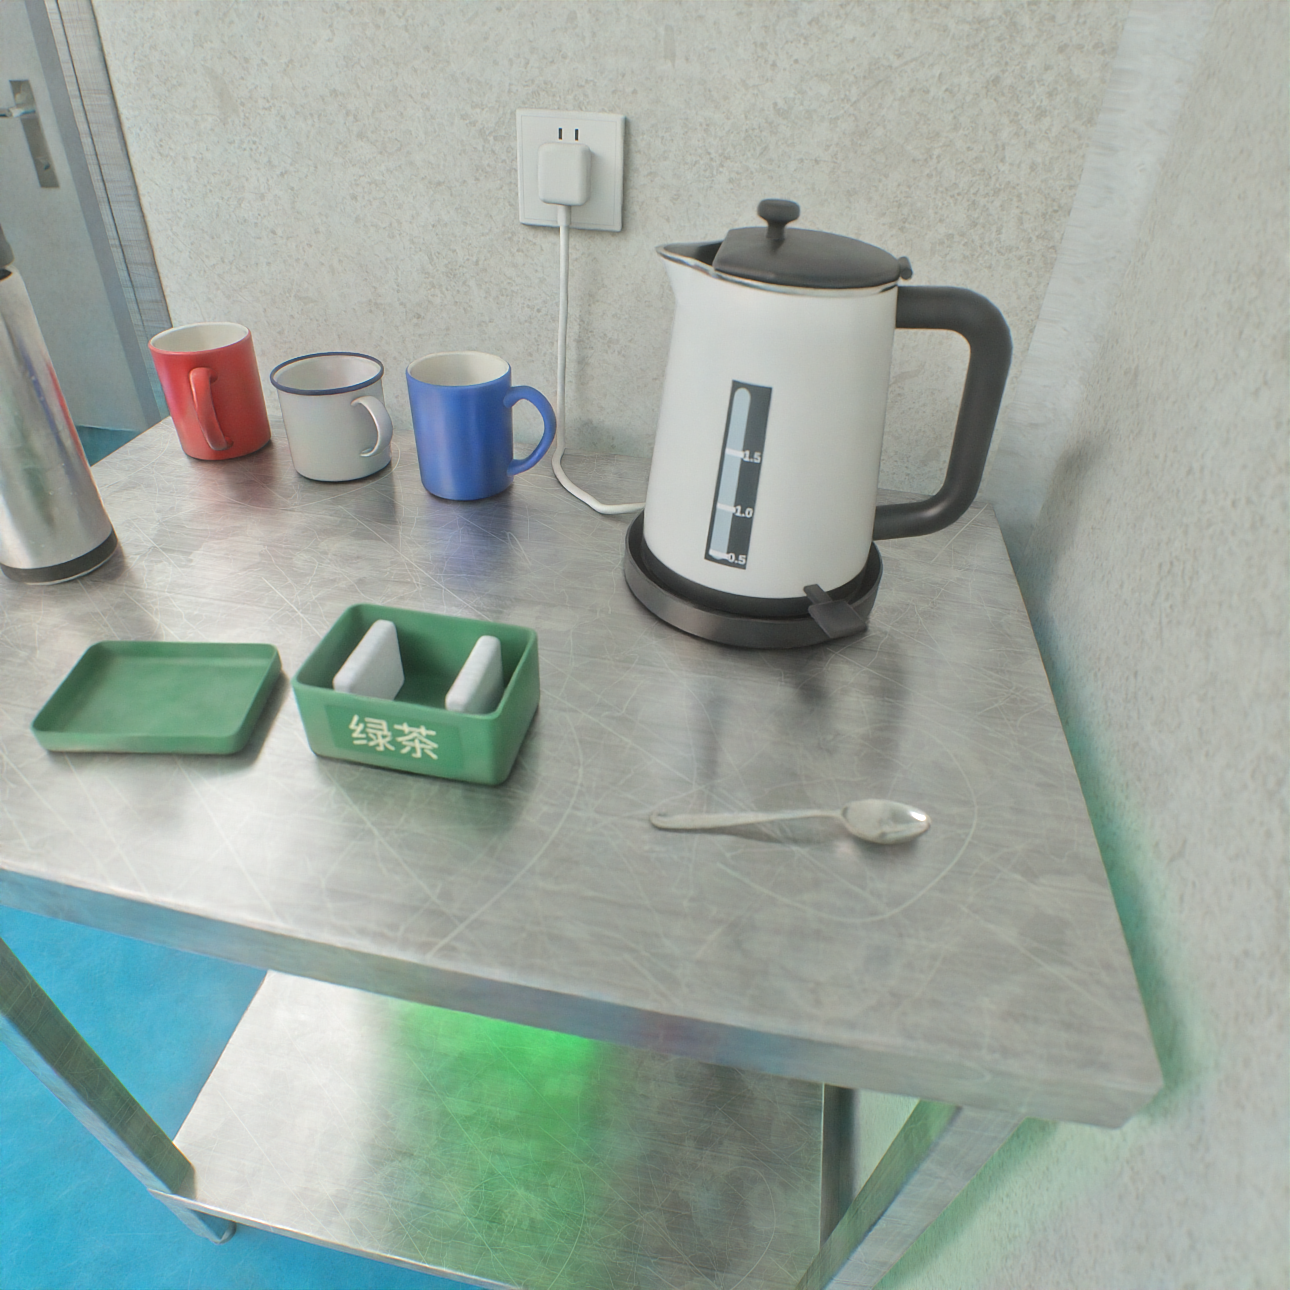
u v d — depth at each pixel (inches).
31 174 68.91
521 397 24.40
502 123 24.36
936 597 22.93
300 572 22.28
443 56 23.46
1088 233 23.30
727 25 21.88
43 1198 39.29
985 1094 13.38
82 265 73.60
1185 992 14.94
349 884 14.69
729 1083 38.96
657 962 13.84
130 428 84.05
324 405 24.61
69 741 16.42
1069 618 23.55
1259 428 15.21
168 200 27.37
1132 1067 12.68
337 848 15.29
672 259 17.99
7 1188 39.44
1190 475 17.67
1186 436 18.06
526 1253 32.90
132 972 49.47
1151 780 17.55
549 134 23.96
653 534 21.27
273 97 24.84
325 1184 34.41
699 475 19.21
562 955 13.85
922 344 26.28
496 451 25.08
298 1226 33.05
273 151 25.87
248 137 25.71
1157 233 20.70
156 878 14.50
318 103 24.77
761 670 20.03
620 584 22.59
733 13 21.68
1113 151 21.92
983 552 25.01
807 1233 33.99
